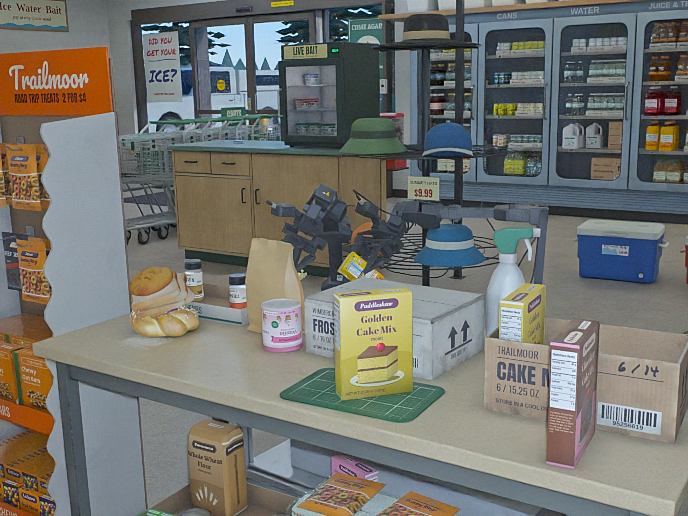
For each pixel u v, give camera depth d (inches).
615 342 56.36
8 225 98.59
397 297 56.59
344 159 212.29
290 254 70.91
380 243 79.30
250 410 58.54
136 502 93.41
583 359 46.17
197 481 82.65
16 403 87.09
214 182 236.87
